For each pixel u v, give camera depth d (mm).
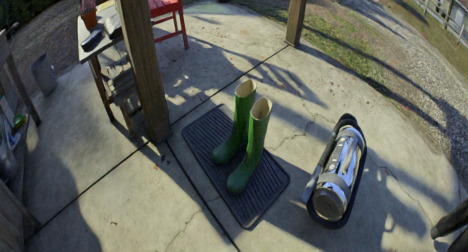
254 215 990
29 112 1076
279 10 2936
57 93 1544
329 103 1567
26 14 3827
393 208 962
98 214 905
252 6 2886
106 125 1321
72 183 988
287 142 1303
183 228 932
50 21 3319
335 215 828
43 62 1368
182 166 1162
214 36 2190
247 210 1002
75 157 1113
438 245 715
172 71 1753
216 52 1970
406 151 1248
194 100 1521
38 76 1352
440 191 967
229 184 1038
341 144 982
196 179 1113
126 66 1488
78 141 1202
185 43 1961
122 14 741
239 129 1120
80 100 1484
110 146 1207
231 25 2393
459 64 3305
